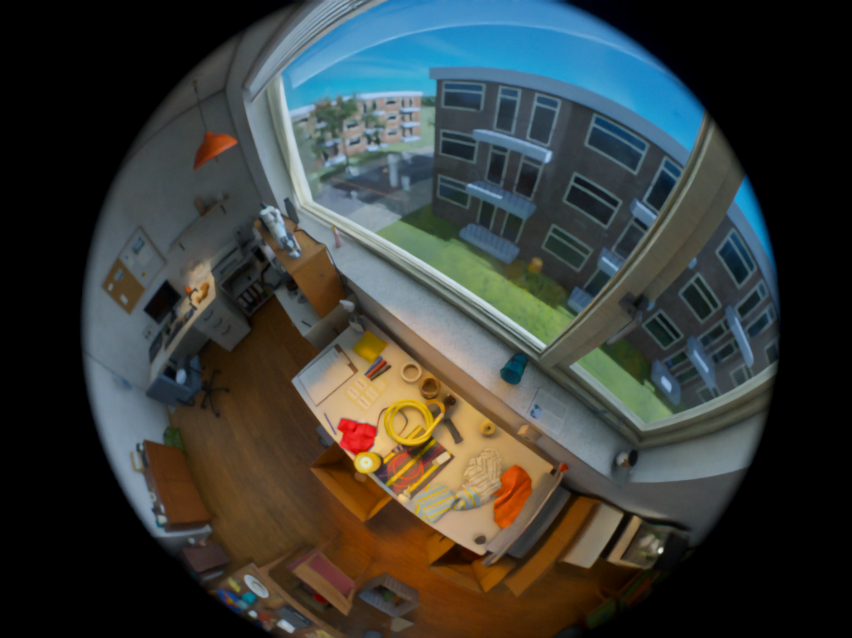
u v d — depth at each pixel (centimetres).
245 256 167.7
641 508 46.4
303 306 115.7
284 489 119.5
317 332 114.6
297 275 81.8
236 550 59.9
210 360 174.1
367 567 81.8
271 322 206.1
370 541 105.1
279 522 99.6
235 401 154.8
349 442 86.5
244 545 69.2
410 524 116.6
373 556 96.7
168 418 116.6
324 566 61.5
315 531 102.8
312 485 126.7
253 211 167.6
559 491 82.4
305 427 153.0
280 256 83.8
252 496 107.0
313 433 151.2
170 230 84.2
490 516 70.1
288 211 114.6
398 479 80.1
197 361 127.9
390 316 103.6
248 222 167.8
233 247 151.6
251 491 109.7
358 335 118.1
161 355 96.0
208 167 86.5
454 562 85.6
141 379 83.8
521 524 65.1
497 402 84.1
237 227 161.2
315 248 85.4
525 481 77.0
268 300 222.2
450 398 101.4
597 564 65.3
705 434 20.4
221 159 93.7
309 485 126.2
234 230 159.7
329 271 96.4
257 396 161.6
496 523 66.5
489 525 67.4
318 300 101.5
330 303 110.3
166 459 62.6
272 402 160.8
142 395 80.5
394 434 89.8
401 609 61.0
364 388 102.6
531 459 84.4
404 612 52.0
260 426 146.7
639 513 50.6
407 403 95.3
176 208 78.9
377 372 107.5
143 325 83.0
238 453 127.2
